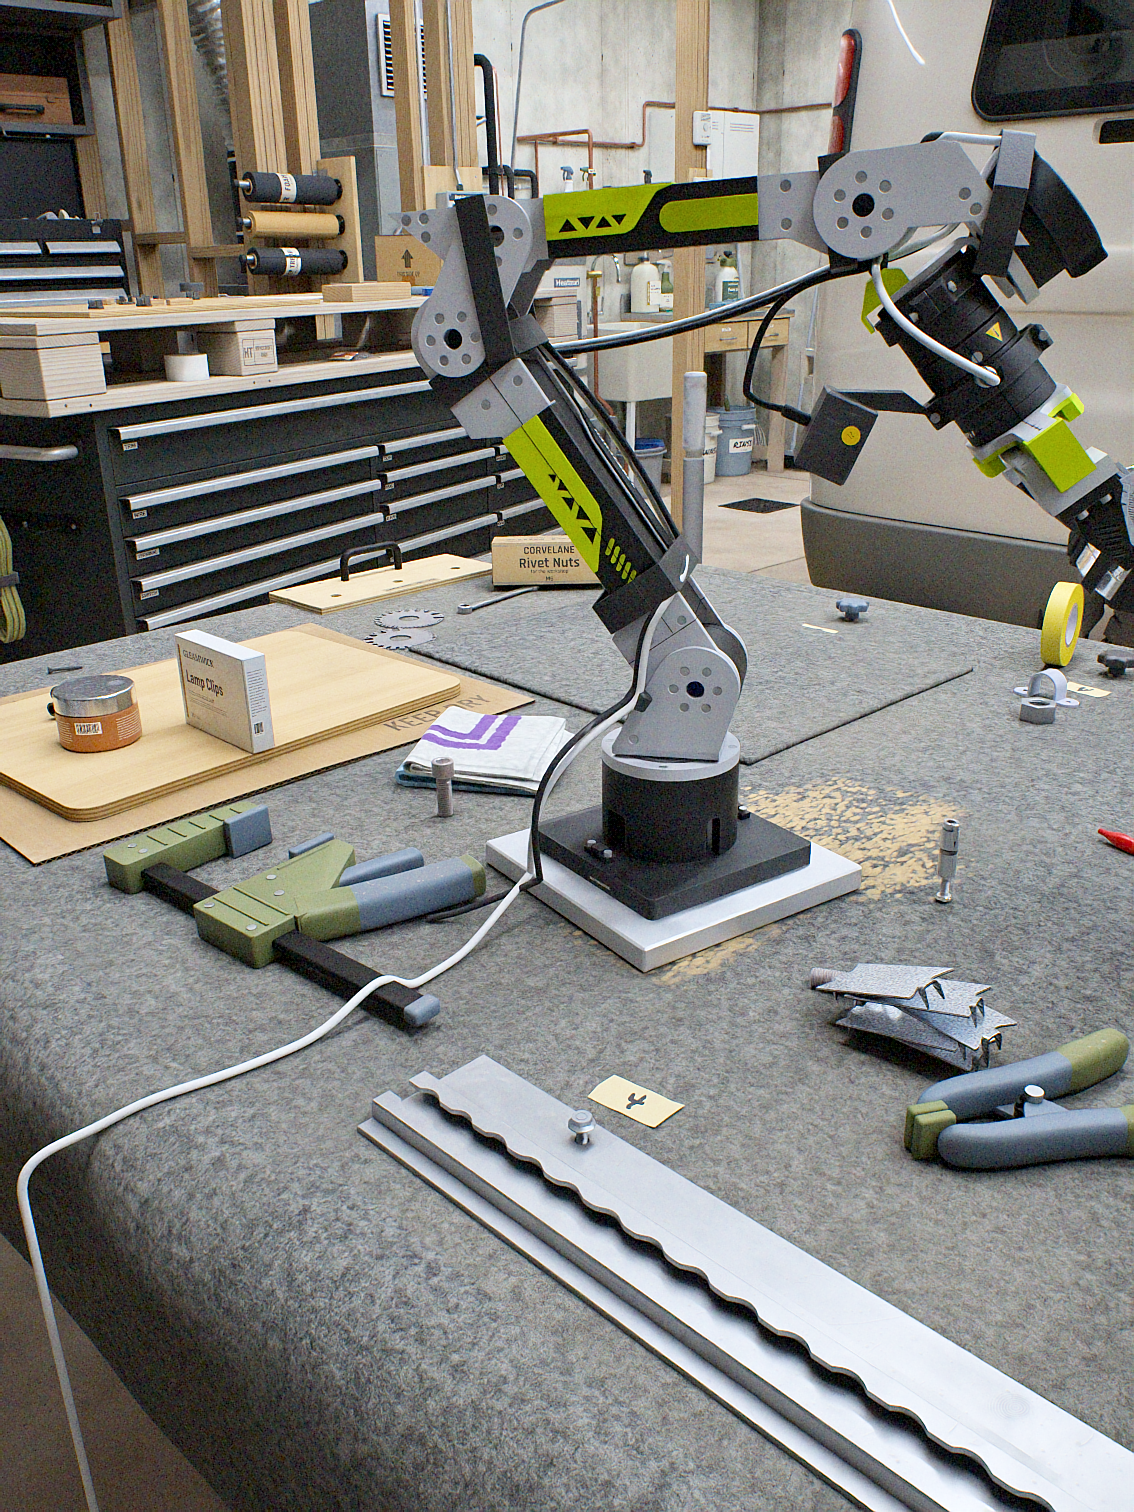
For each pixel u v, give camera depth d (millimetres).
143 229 4595
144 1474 1357
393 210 5072
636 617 799
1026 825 970
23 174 4411
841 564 3005
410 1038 720
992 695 1251
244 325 2670
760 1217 582
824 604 1580
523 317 790
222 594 2761
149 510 2564
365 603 1615
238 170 4001
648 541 792
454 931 833
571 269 5834
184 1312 600
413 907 837
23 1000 770
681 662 804
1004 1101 640
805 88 6973
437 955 805
